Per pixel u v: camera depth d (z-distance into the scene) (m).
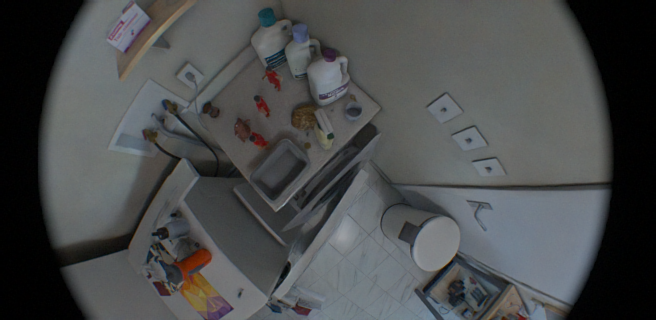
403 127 0.741
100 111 0.299
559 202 0.217
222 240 0.702
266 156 0.679
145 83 0.416
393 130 0.837
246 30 0.624
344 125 0.751
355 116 0.753
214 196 0.926
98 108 0.286
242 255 0.735
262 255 0.867
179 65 0.499
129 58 0.222
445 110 0.451
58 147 0.163
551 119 0.173
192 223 0.653
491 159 0.405
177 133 0.738
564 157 0.171
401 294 1.500
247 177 0.732
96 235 0.459
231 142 0.749
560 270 0.232
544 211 0.282
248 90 0.774
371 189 1.621
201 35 0.480
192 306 0.602
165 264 0.558
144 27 0.225
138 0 0.198
